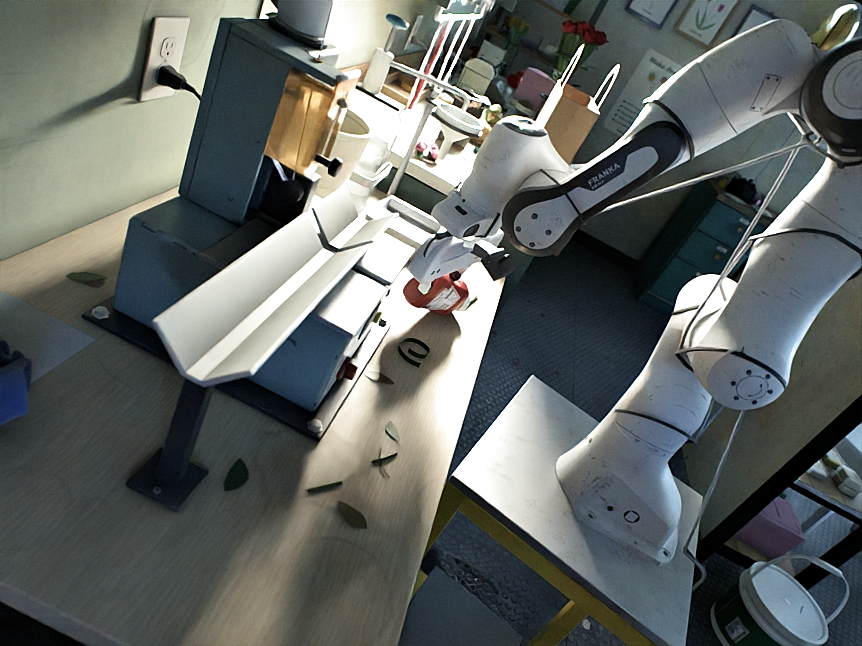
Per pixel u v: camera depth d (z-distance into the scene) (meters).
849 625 2.337
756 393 0.725
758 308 0.738
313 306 0.642
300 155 0.889
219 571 0.587
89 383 0.691
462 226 0.907
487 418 2.360
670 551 0.940
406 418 0.887
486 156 0.887
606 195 0.788
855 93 0.617
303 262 0.769
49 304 0.758
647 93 4.095
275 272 0.705
